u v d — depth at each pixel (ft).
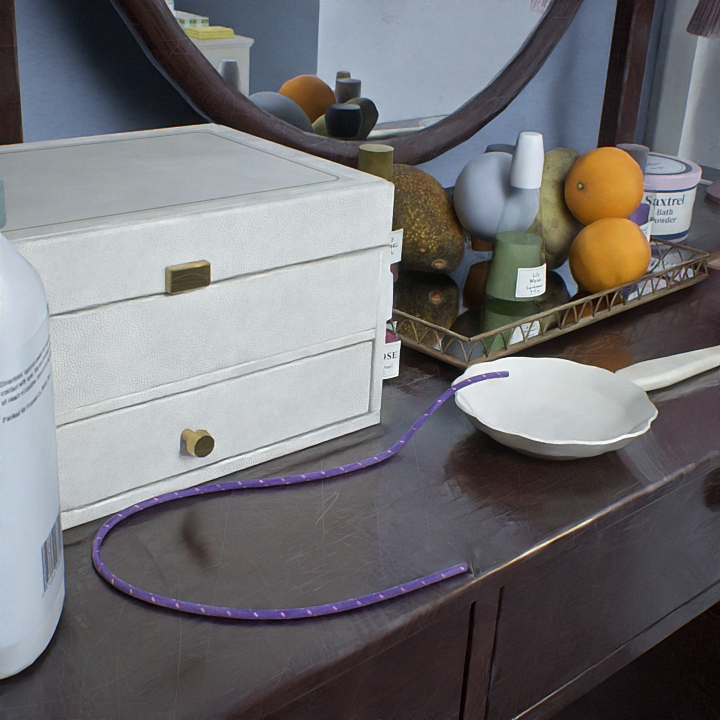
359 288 1.949
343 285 1.921
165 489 1.812
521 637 1.925
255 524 1.753
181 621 1.517
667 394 2.298
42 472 1.357
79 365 1.627
